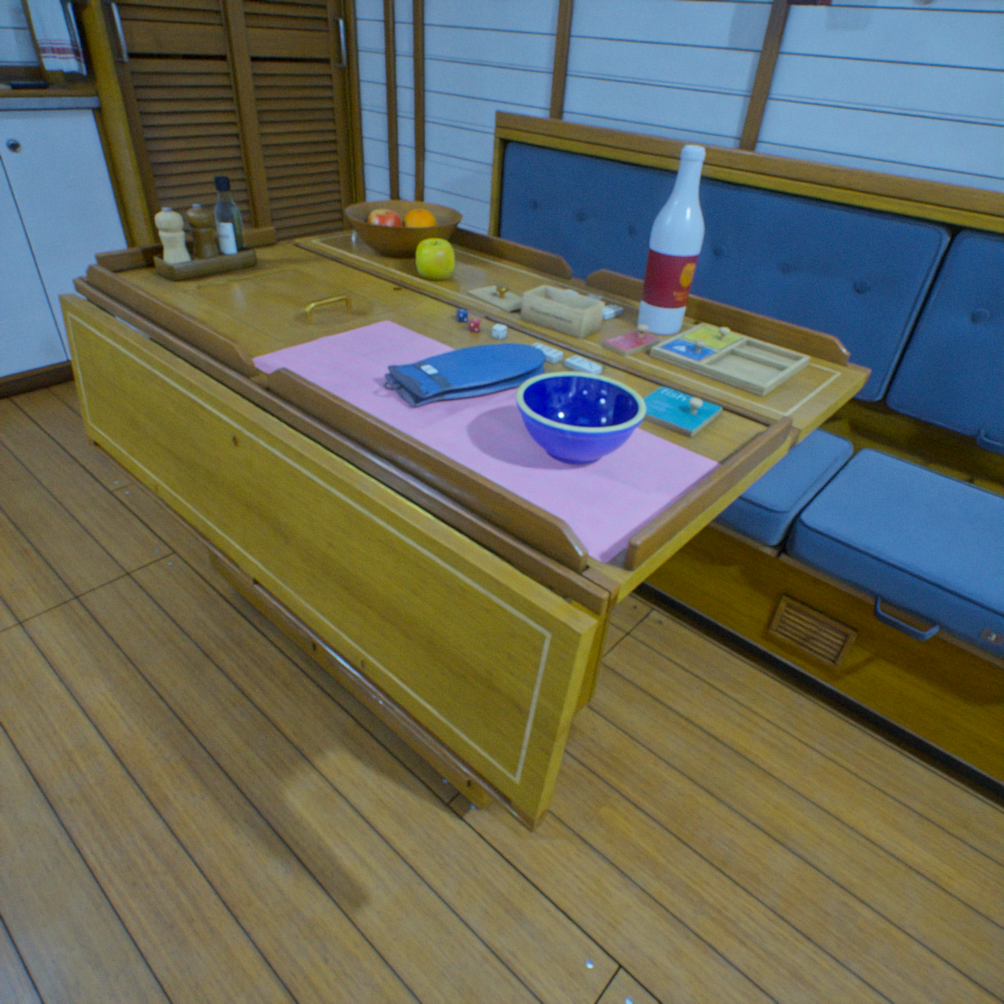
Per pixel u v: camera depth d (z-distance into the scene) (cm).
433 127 238.3
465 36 215.0
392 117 246.5
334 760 125.5
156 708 132.3
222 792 119.0
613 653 151.6
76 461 200.6
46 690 134.1
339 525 81.5
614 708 139.2
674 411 89.5
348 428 80.6
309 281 126.8
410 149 249.6
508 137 182.4
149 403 108.0
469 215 242.1
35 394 232.4
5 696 132.4
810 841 118.4
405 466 75.7
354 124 261.0
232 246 128.2
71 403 228.9
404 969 98.6
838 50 152.3
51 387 237.2
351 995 95.6
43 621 148.8
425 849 113.1
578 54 192.7
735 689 145.3
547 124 173.1
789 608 137.4
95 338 114.5
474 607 69.1
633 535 62.6
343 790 120.8
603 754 130.1
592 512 71.1
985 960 104.5
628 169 164.6
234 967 97.5
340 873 109.0
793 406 95.6
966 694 120.3
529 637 64.9
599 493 74.2
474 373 89.9
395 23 231.2
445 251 128.5
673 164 155.7
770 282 152.6
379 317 113.8
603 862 113.1
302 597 93.9
